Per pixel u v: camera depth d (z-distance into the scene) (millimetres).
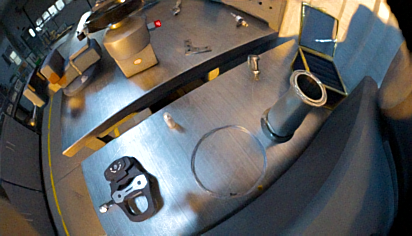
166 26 386
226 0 389
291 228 51
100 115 261
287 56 272
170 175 194
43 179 1121
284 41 366
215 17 382
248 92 239
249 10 346
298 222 51
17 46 2845
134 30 196
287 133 172
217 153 200
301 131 193
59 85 285
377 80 112
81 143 254
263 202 121
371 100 65
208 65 303
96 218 913
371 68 121
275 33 329
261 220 85
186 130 222
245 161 189
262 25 342
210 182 183
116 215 171
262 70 258
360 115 68
